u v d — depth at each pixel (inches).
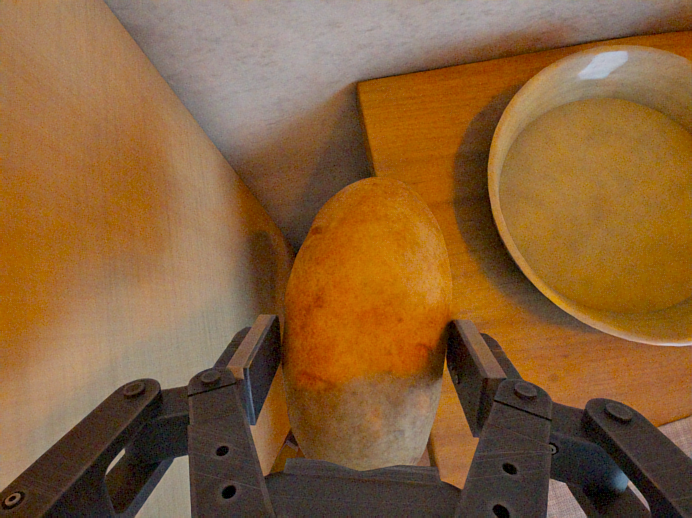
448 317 5.01
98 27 7.03
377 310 4.52
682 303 9.72
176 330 8.09
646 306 9.84
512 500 2.11
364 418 4.21
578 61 9.70
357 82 11.87
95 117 6.43
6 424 3.81
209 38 9.05
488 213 10.76
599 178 10.52
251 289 15.69
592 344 10.05
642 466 2.53
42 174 4.95
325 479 2.53
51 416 4.40
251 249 17.08
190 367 8.45
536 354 10.06
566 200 10.44
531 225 10.34
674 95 10.22
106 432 2.93
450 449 9.73
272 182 18.97
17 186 4.50
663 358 9.92
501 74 11.49
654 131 10.68
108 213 6.32
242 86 11.08
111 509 2.86
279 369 18.45
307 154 16.47
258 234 19.40
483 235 10.66
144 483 3.28
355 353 4.43
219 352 10.50
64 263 5.07
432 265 4.89
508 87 11.41
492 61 11.57
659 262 10.05
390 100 11.47
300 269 5.01
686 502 2.23
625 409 3.01
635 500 3.02
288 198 21.84
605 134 10.72
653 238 10.17
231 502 2.13
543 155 10.68
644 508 2.95
